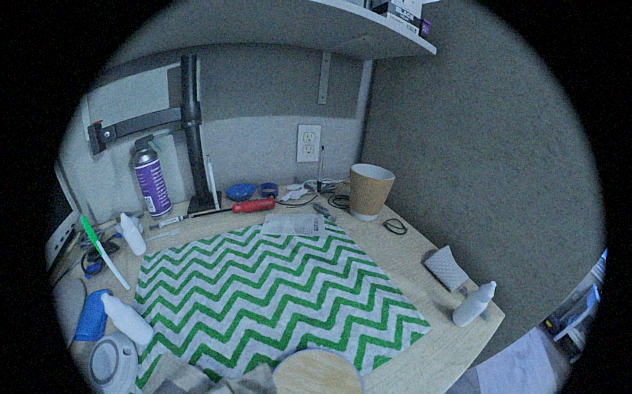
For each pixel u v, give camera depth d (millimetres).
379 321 238
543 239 192
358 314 245
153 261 263
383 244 378
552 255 177
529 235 216
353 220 438
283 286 271
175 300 218
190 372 141
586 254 116
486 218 294
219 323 209
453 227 370
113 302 116
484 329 226
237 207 397
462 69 232
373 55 355
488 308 259
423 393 162
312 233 376
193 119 298
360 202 413
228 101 364
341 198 510
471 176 304
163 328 181
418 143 401
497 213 270
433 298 278
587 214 111
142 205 393
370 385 173
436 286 299
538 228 199
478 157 279
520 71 137
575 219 132
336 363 181
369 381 177
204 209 409
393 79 395
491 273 297
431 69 291
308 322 230
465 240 347
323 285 280
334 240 367
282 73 374
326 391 156
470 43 185
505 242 263
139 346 150
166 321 190
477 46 178
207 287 248
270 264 301
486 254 304
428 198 418
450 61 244
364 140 603
